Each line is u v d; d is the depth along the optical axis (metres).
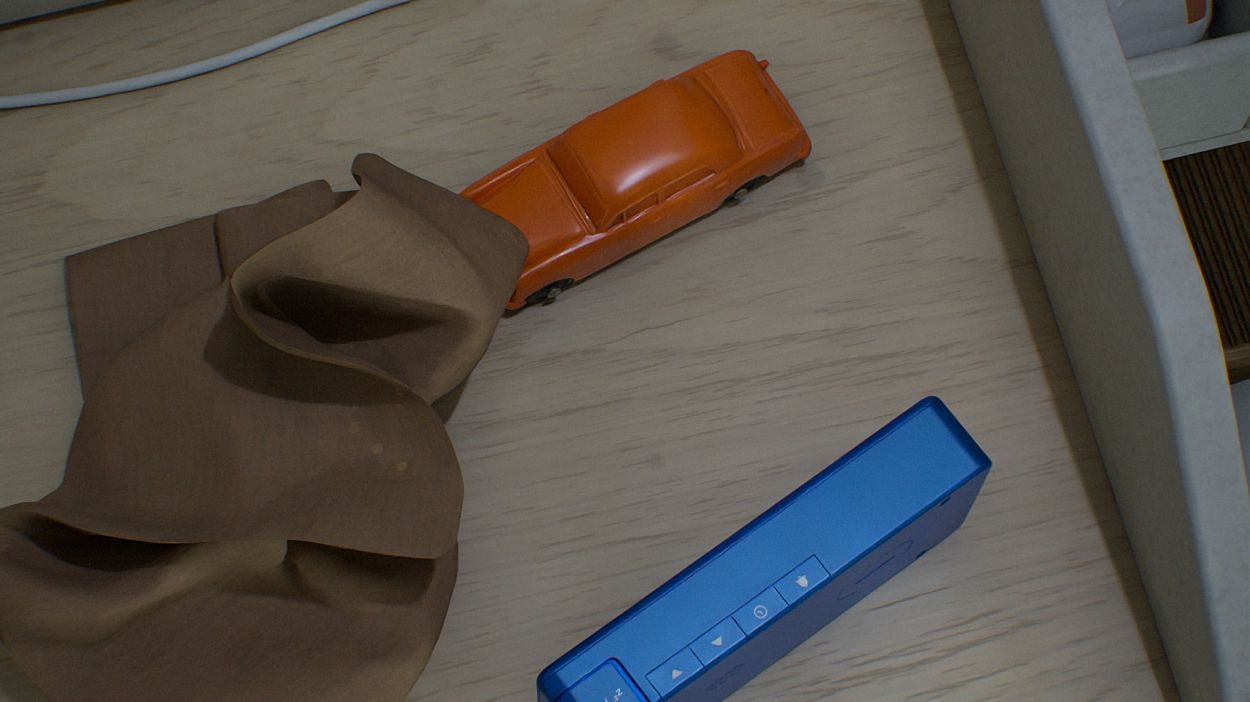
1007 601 0.798
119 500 0.770
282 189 0.838
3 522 0.756
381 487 0.740
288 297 0.780
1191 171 1.714
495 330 0.824
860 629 0.795
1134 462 0.776
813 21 0.859
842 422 0.816
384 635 0.757
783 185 0.841
